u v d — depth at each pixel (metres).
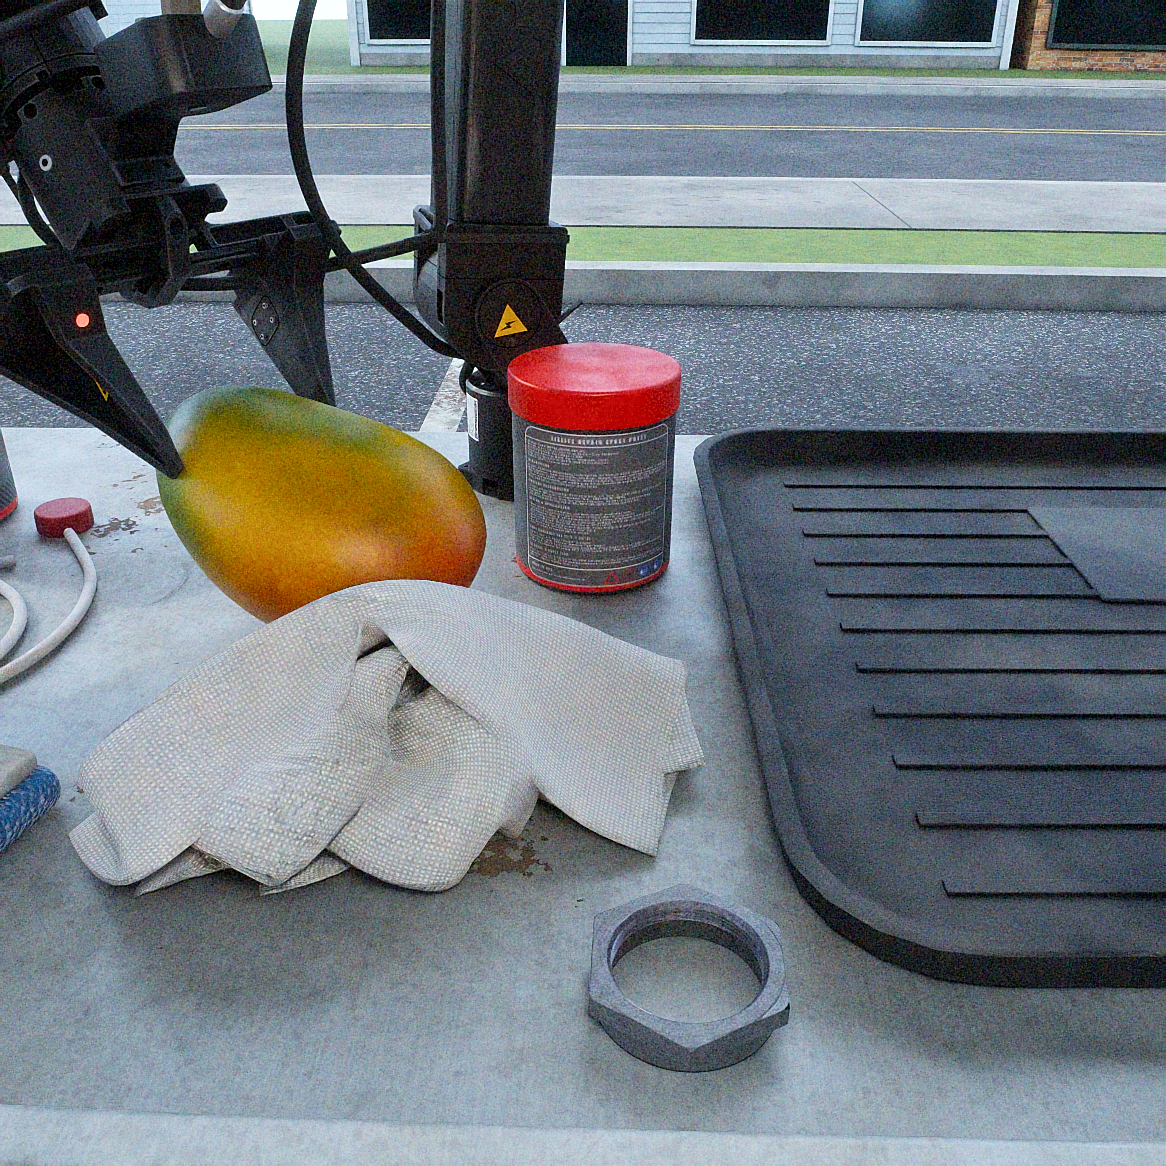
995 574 0.510
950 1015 0.294
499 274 0.531
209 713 0.330
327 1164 0.191
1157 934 0.290
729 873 0.343
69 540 0.542
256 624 0.479
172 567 0.527
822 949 0.315
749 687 0.395
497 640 0.354
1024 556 0.526
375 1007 0.297
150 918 0.325
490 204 0.521
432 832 0.315
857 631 0.464
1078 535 0.542
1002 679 0.431
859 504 0.576
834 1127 0.265
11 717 0.416
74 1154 0.193
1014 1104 0.270
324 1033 0.289
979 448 0.632
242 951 0.314
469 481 0.610
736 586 0.463
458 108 0.501
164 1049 0.284
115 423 0.430
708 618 0.484
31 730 0.409
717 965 0.310
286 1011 0.295
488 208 0.521
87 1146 0.194
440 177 0.492
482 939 0.318
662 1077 0.277
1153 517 0.561
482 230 0.519
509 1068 0.280
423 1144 0.195
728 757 0.395
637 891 0.336
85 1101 0.270
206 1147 0.194
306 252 0.471
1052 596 0.490
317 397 0.480
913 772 0.379
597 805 0.353
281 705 0.337
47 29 0.428
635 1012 0.278
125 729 0.326
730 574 0.472
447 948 0.315
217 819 0.306
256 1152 0.193
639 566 0.500
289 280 0.474
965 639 0.458
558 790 0.345
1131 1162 0.191
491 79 0.496
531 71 0.501
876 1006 0.297
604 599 0.499
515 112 0.506
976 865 0.338
